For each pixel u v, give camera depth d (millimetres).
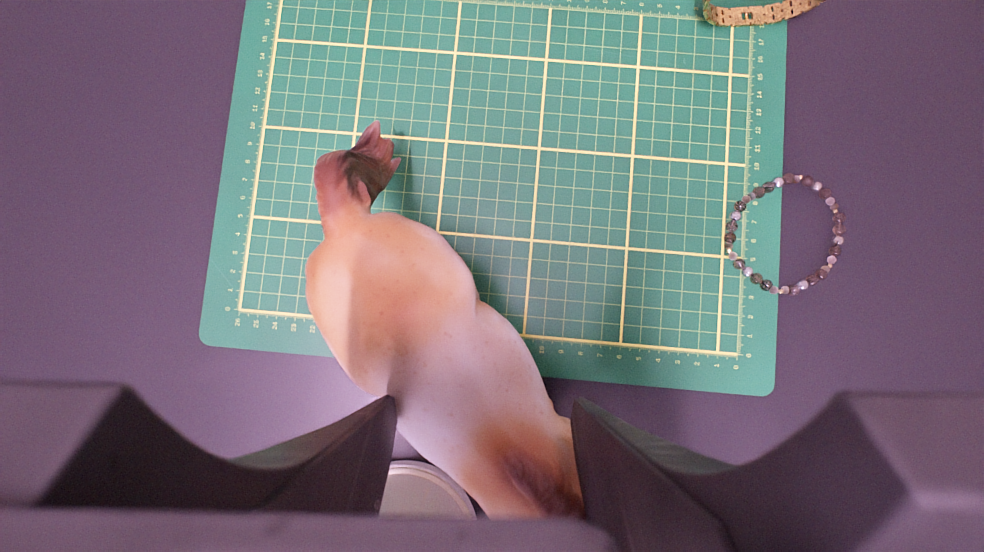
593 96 287
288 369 278
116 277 285
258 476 70
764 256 277
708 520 68
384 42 292
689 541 74
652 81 288
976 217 280
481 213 282
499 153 285
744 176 282
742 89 286
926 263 278
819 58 290
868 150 284
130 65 296
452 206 283
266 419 276
